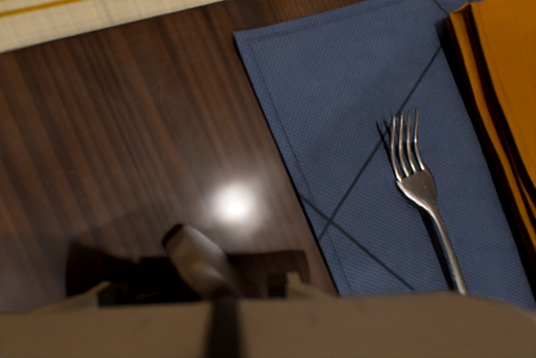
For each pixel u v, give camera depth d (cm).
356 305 7.7
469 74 20.1
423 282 19.2
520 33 20.7
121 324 7.5
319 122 18.2
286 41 17.9
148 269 15.4
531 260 21.3
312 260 17.7
